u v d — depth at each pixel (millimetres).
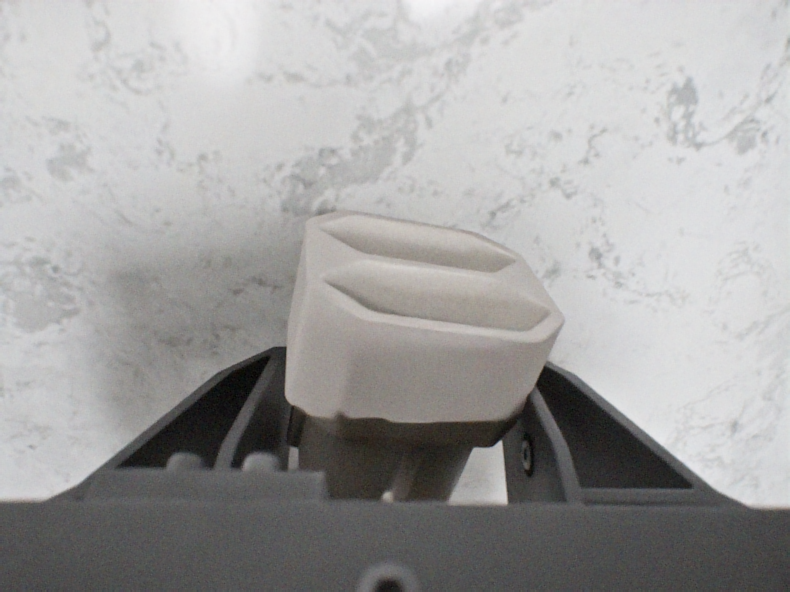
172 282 114
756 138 114
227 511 50
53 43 89
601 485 107
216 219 108
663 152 113
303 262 95
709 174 117
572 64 101
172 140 99
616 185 115
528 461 95
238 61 94
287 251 113
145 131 98
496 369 86
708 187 118
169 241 109
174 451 101
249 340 124
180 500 51
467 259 117
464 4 94
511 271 104
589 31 98
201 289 115
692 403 154
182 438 102
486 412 91
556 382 108
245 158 102
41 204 102
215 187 104
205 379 128
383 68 97
